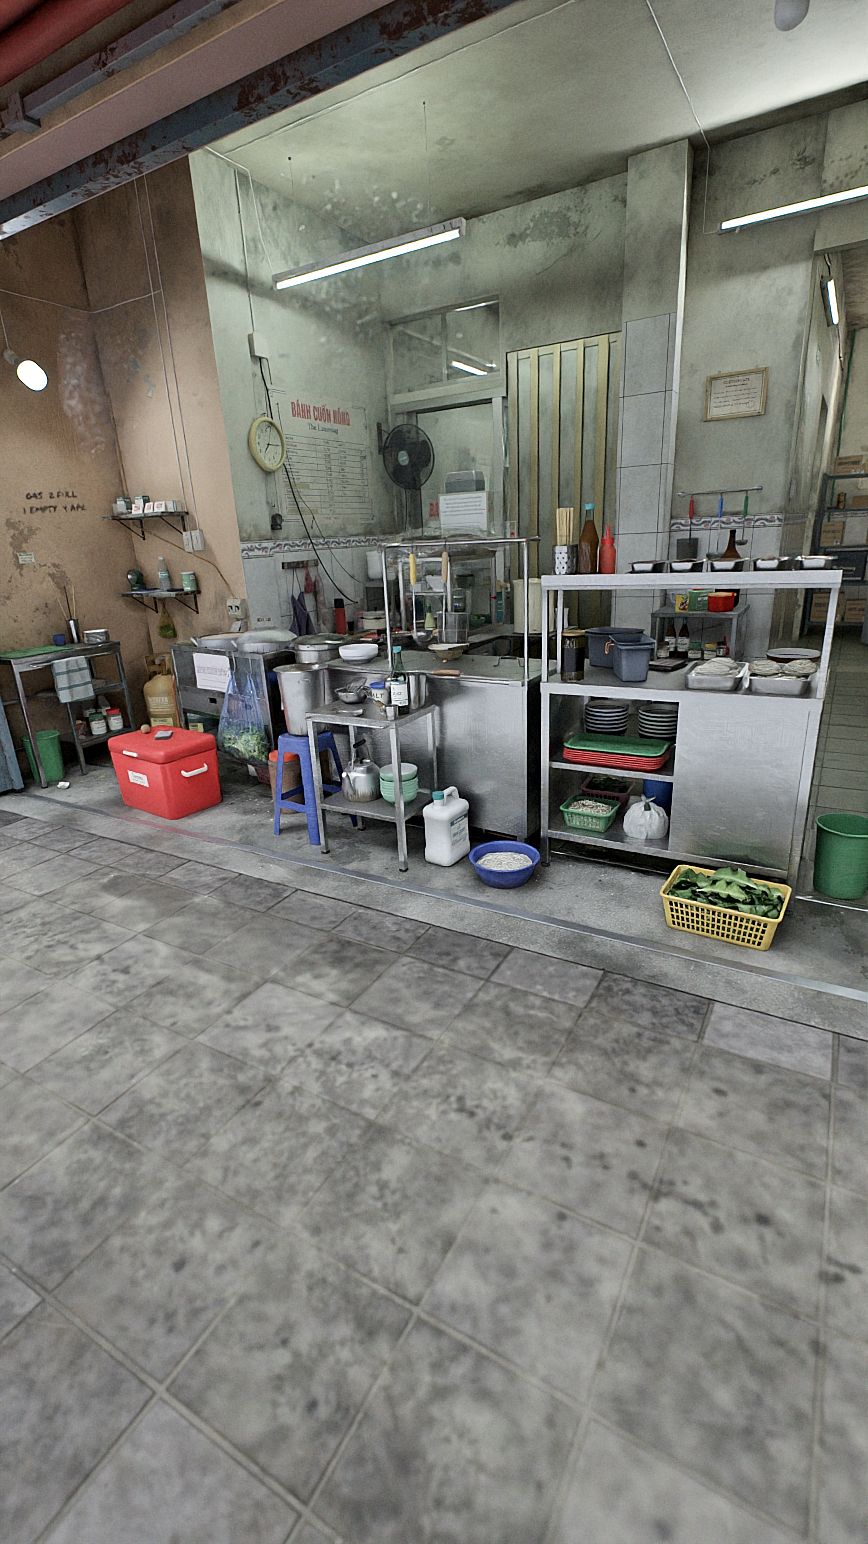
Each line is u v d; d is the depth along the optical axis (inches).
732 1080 65.02
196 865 114.78
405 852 107.85
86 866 116.61
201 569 172.35
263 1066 69.96
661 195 152.18
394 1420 41.37
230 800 143.07
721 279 156.84
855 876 92.71
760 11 111.10
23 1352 45.95
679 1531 36.17
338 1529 36.93
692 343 163.43
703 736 89.50
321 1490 38.53
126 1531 37.28
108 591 177.37
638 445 170.02
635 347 163.80
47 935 95.94
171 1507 38.12
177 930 95.65
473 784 111.53
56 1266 51.39
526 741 103.54
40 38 76.39
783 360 155.76
